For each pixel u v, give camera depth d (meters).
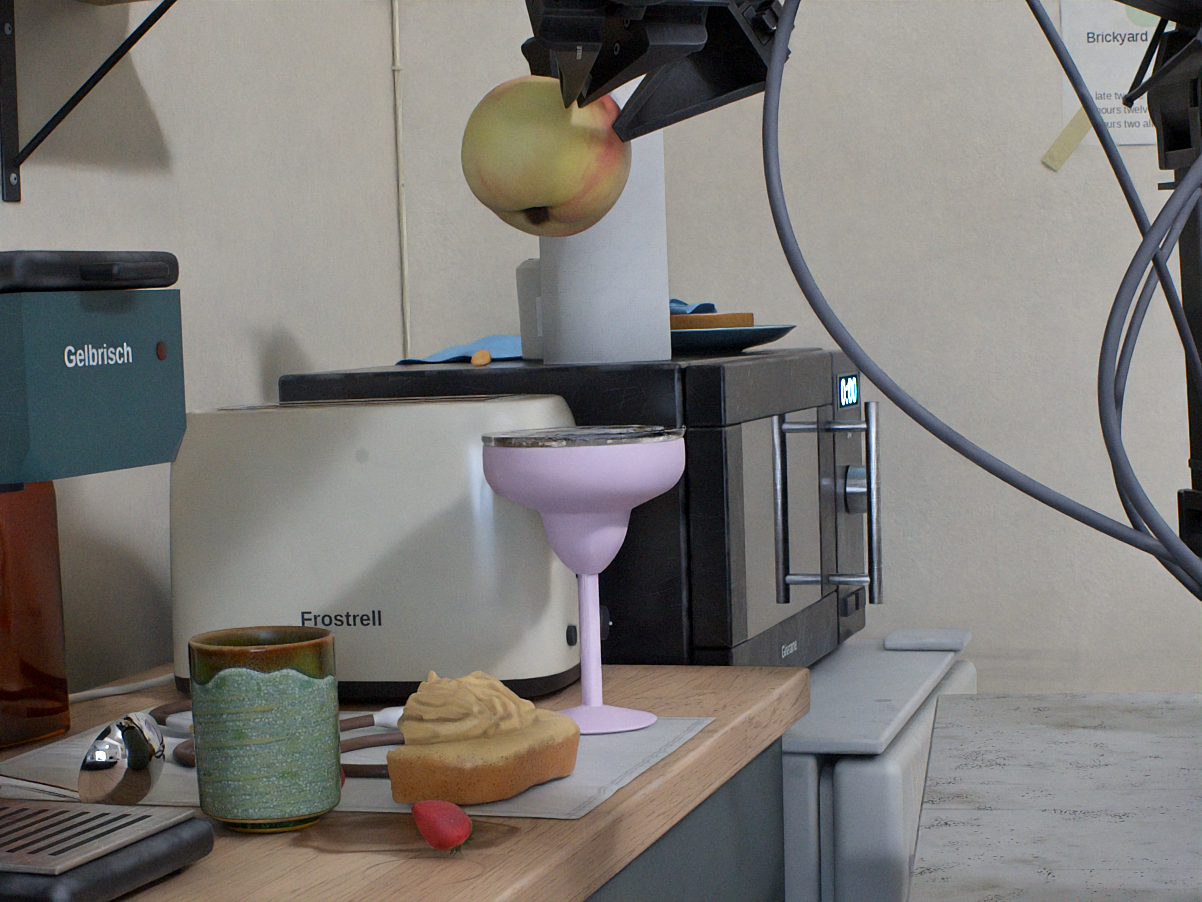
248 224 1.938
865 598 2.019
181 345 1.021
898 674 1.878
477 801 1.158
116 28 1.709
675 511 1.618
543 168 1.089
